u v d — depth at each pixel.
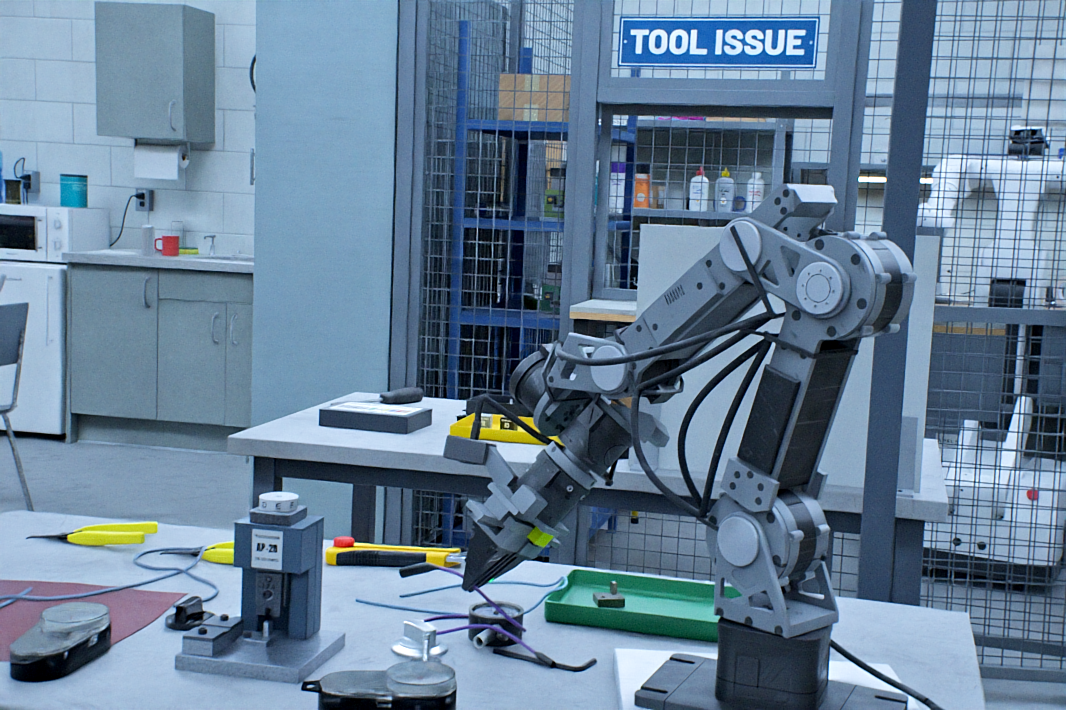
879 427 1.792
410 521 4.395
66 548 1.695
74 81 7.212
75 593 1.514
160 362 6.616
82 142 7.238
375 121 4.299
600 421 1.322
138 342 6.633
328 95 4.328
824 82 3.947
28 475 6.067
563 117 4.154
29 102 7.286
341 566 1.652
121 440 6.782
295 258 4.412
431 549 1.674
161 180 7.154
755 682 1.184
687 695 1.211
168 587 1.547
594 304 4.050
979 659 4.148
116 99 6.801
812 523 1.197
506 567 1.373
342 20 4.291
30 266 6.744
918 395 2.208
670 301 1.233
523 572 1.657
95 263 6.644
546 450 1.348
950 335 3.967
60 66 7.222
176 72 6.711
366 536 2.978
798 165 6.090
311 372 4.440
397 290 4.316
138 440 6.760
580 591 1.578
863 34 3.910
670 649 1.403
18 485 5.872
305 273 4.409
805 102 3.962
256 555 1.326
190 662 1.290
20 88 7.289
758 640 1.180
